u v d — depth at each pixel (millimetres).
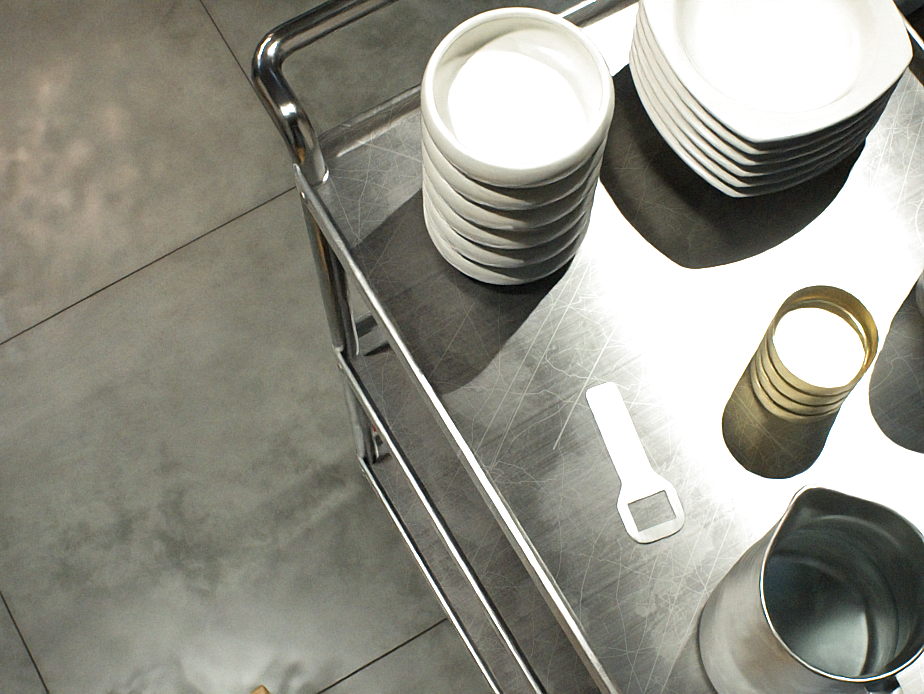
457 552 1261
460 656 1738
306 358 1870
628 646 910
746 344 982
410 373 968
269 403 1849
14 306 1893
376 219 1013
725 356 979
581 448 956
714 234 1010
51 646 1737
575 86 878
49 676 1724
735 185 974
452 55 878
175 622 1749
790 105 950
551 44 884
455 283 996
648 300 993
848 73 957
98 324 1885
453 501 1300
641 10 966
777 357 898
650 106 1011
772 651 758
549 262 966
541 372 974
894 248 1008
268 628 1748
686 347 981
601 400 965
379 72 2019
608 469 951
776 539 760
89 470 1816
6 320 1886
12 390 1852
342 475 1816
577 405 966
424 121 851
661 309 990
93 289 1902
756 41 968
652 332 985
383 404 1332
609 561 929
